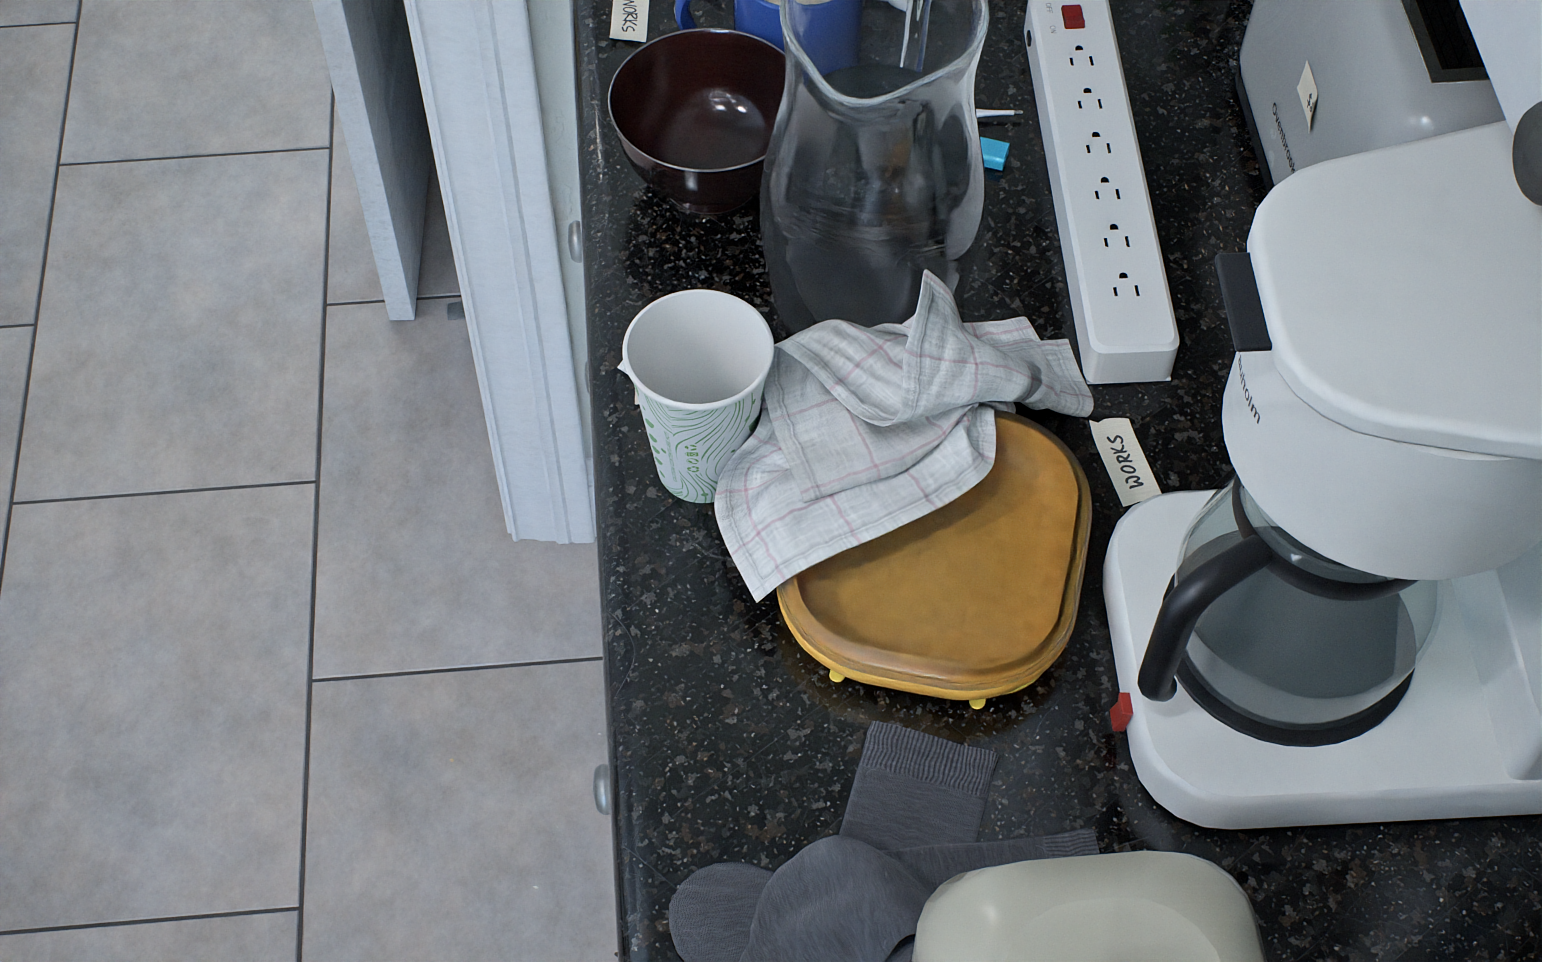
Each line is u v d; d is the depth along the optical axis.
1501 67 0.668
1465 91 1.086
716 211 1.286
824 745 1.082
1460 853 1.050
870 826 1.054
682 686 1.102
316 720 2.114
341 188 2.521
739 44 1.282
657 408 1.086
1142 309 1.203
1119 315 1.201
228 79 2.624
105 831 2.045
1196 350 1.230
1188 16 1.388
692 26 1.324
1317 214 0.855
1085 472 1.180
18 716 2.116
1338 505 0.859
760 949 1.014
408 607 2.190
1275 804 1.024
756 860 1.046
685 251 1.271
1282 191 0.862
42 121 2.582
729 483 1.145
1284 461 0.869
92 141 2.563
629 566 1.144
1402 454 0.815
